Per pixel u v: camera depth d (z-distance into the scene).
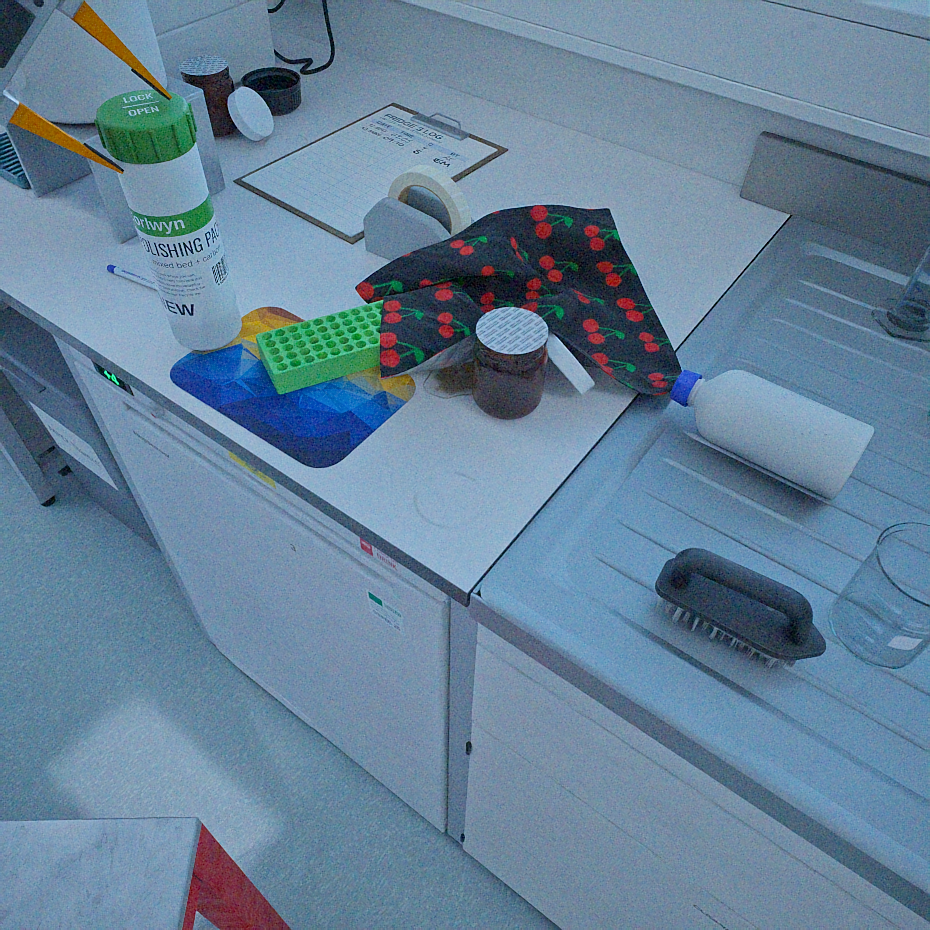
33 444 1.732
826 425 0.651
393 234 0.882
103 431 1.076
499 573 0.624
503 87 1.174
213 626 1.390
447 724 0.956
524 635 0.600
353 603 0.855
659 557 0.647
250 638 1.269
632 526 0.665
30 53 0.794
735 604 0.583
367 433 0.728
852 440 0.641
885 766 0.535
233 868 0.761
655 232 0.966
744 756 0.530
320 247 0.931
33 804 1.354
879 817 0.506
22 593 1.633
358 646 0.941
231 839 1.322
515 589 0.617
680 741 0.552
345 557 0.795
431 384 0.776
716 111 1.001
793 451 0.658
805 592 0.627
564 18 0.988
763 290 0.886
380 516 0.665
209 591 1.240
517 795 0.896
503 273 0.832
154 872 0.623
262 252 0.922
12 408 1.645
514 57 1.131
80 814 1.345
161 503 1.088
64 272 0.889
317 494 0.680
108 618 1.598
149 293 0.866
